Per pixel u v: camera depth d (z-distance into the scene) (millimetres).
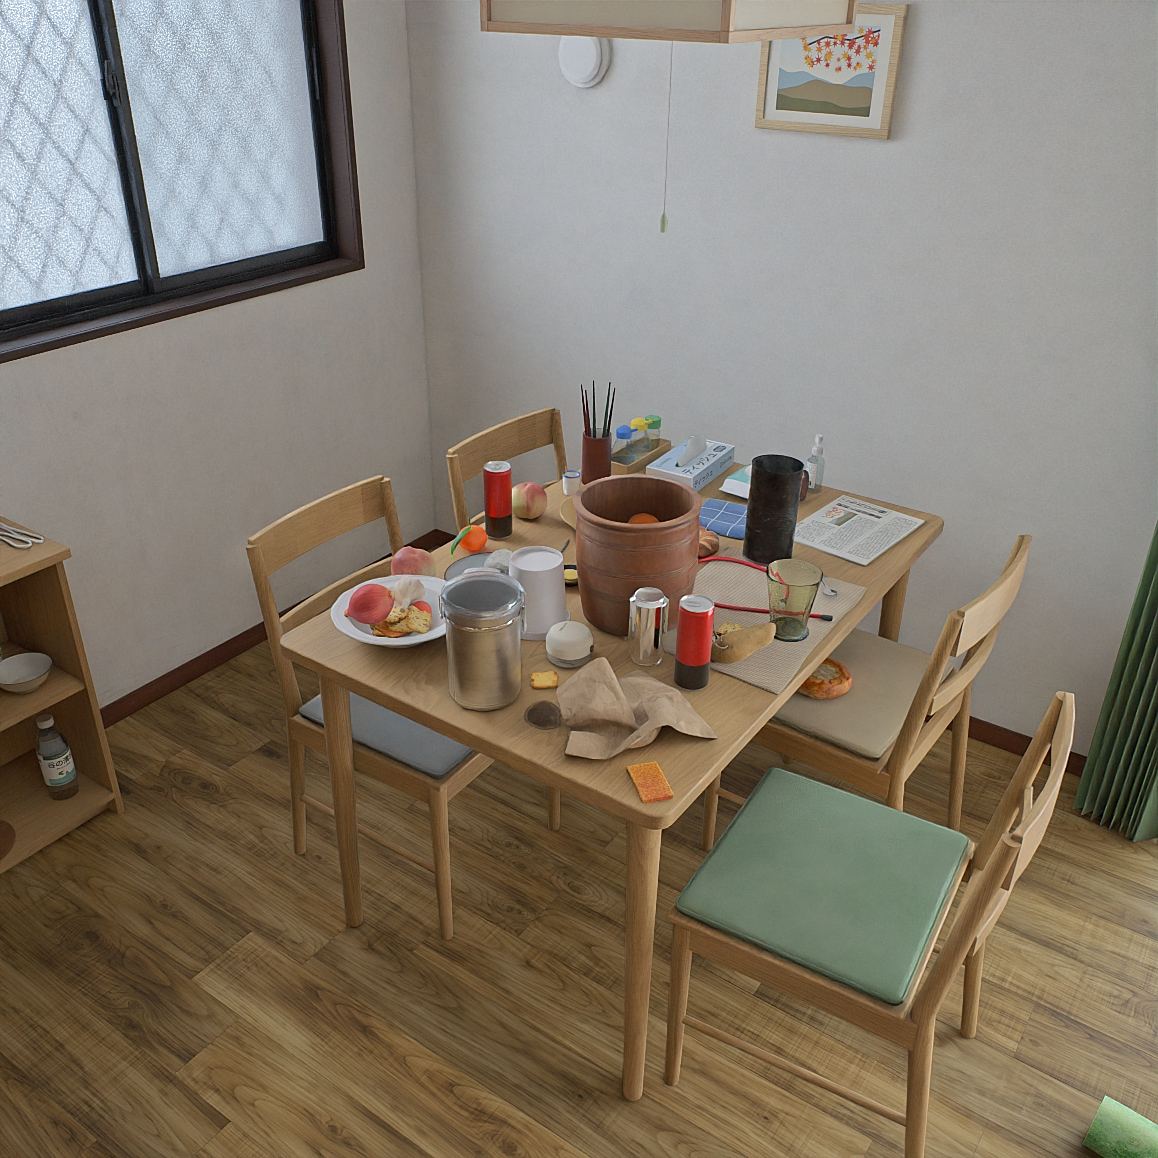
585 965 2174
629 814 1550
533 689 1790
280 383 2985
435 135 3076
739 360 2802
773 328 2712
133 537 2738
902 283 2483
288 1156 1817
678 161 2681
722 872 1794
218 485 2911
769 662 1864
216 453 2875
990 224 2325
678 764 1625
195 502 2865
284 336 2950
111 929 2240
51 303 2505
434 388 3472
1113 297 2244
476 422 3425
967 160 2301
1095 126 2143
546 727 1701
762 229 2625
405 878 2376
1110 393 2320
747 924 1699
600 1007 2086
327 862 2416
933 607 2761
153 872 2383
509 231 3060
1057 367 2361
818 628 1962
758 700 1771
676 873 2399
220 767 2698
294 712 2209
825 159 2472
